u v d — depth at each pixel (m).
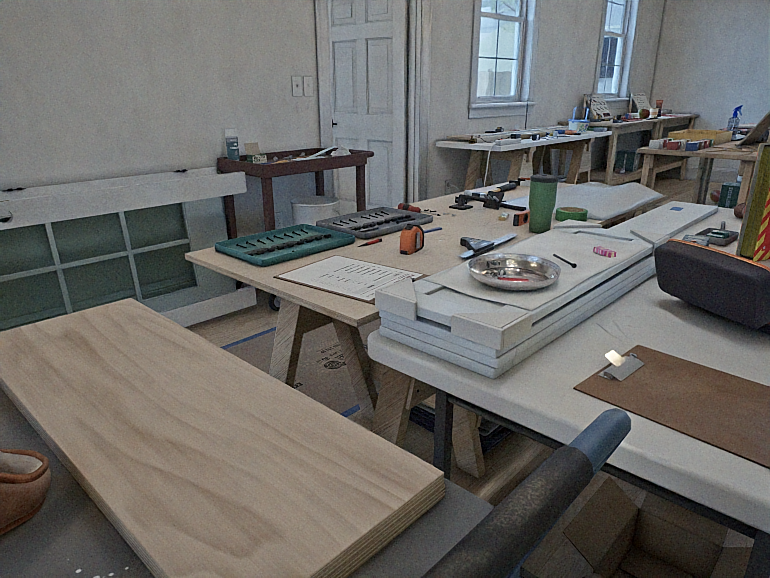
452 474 1.847
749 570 0.825
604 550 1.335
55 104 2.530
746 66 6.899
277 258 1.443
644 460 0.728
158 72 2.828
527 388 0.882
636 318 1.147
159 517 0.591
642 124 6.194
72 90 2.566
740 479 0.676
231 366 0.911
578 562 1.504
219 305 3.030
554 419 0.810
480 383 0.898
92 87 2.624
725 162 7.310
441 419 1.196
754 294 0.993
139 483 0.642
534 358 0.980
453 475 1.843
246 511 0.599
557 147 5.486
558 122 5.944
